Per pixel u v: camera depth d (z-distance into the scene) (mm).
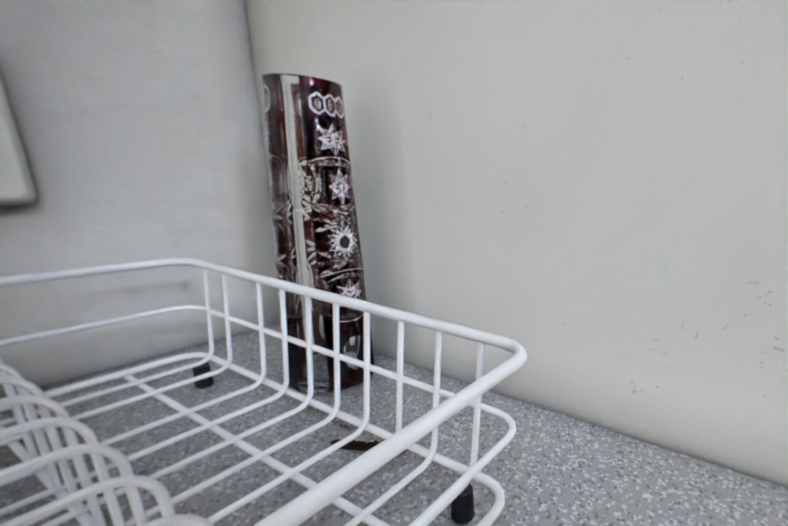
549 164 320
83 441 296
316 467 282
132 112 383
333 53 400
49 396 310
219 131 445
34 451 234
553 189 323
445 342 418
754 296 273
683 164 275
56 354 369
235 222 475
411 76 363
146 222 406
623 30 273
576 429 339
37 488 253
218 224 461
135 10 373
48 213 350
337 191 343
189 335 456
